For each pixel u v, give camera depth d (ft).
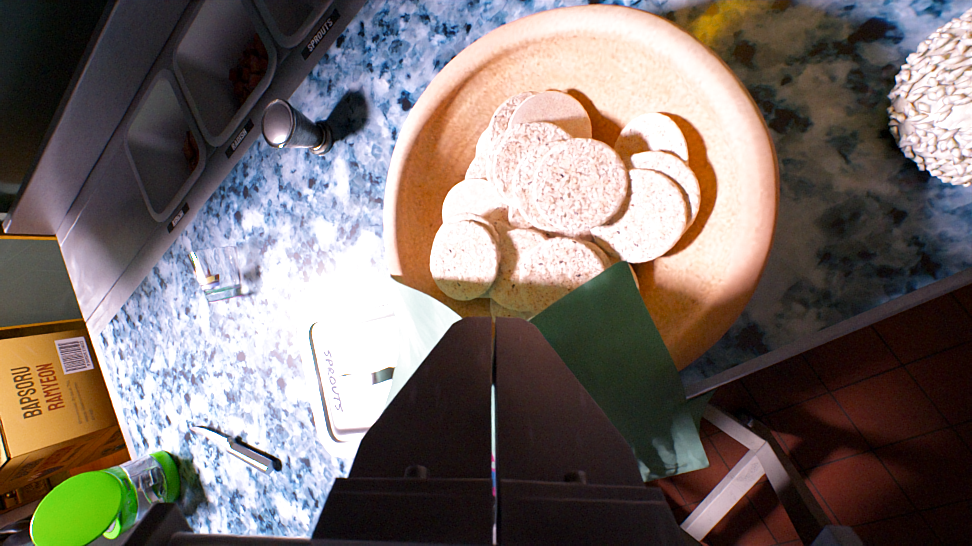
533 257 0.764
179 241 1.678
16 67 1.764
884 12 0.683
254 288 1.471
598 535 0.228
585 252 0.728
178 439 1.751
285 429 1.429
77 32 1.765
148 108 1.777
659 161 0.663
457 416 0.335
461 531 0.229
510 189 0.765
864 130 0.701
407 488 0.254
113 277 1.971
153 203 1.773
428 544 0.224
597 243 0.757
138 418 1.902
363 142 1.209
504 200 0.781
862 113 0.701
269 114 1.144
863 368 2.866
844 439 2.932
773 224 0.581
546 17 0.707
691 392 0.850
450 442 0.311
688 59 0.606
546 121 0.773
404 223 0.905
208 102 1.642
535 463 0.294
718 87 0.593
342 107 1.240
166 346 1.761
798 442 3.055
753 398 3.173
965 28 0.575
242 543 0.256
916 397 2.749
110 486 1.544
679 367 0.646
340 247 1.270
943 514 2.715
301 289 1.359
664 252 0.687
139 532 0.245
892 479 2.823
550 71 0.776
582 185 0.707
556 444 0.310
